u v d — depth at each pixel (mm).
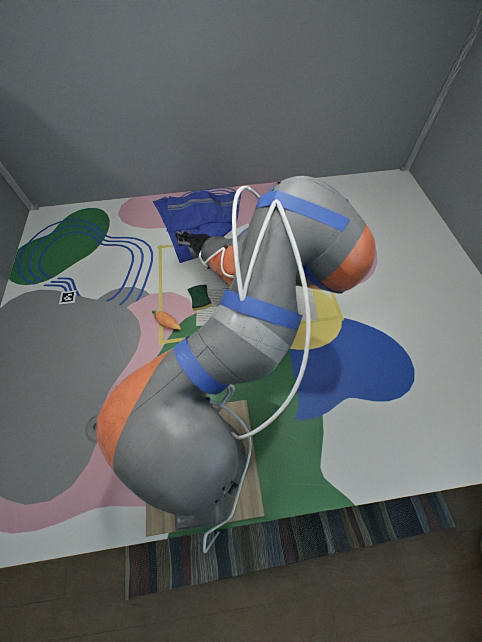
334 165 1369
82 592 1377
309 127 1205
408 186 1371
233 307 440
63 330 1018
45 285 1115
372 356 956
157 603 1354
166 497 398
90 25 865
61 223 1280
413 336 989
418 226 1242
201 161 1261
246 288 424
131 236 1236
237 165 1300
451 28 994
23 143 1104
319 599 1354
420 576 1389
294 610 1337
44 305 1070
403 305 1050
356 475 788
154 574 1400
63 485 786
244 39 941
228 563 1418
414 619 1317
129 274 1136
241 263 464
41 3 814
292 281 449
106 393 907
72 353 975
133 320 1034
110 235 1240
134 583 1384
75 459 817
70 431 854
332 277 482
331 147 1292
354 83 1092
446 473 788
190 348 449
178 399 442
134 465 405
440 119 1203
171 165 1257
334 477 787
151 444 405
